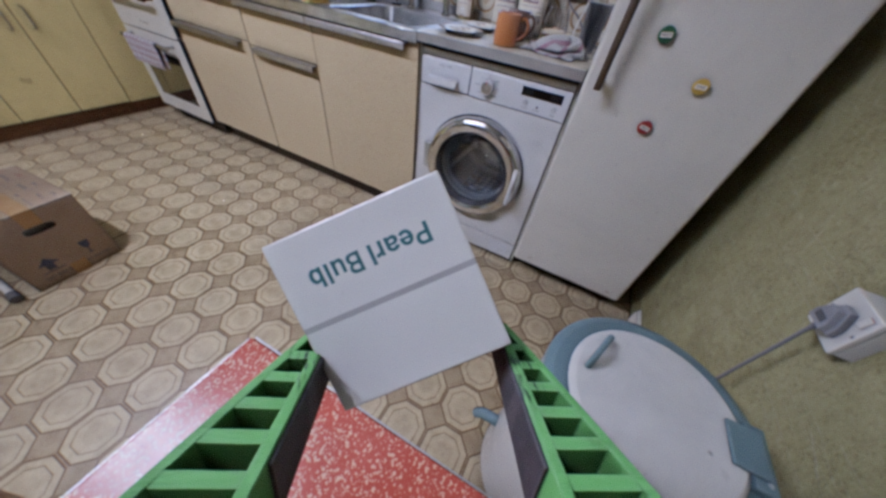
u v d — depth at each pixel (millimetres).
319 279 94
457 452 913
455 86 1139
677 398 484
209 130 2152
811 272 614
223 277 1265
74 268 1178
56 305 1090
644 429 444
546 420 84
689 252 1122
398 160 1469
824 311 492
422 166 1445
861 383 455
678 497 391
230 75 1686
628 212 1064
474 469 887
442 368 98
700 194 929
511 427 95
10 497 367
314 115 1560
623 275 1221
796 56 683
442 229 92
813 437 483
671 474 408
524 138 1135
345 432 280
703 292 931
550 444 75
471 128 1162
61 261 1136
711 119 814
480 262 1519
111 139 1915
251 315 1156
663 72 804
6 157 1659
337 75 1345
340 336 96
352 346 97
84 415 866
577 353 530
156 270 1250
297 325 1149
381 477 259
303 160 1954
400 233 92
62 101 1843
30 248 1052
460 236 92
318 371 92
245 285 1250
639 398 476
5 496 363
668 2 726
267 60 1490
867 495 396
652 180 968
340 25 1173
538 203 1211
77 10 1755
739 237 882
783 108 740
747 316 723
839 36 640
